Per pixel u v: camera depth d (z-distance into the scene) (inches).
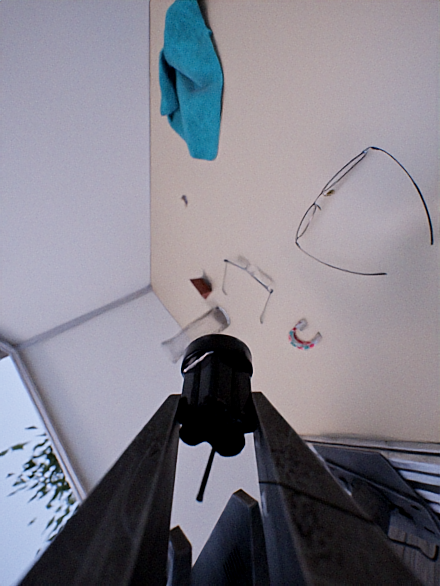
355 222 10.47
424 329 10.39
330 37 8.22
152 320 37.05
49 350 29.60
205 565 3.69
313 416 20.61
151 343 34.74
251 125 12.06
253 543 2.96
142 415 28.85
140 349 33.64
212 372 3.23
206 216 18.67
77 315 32.09
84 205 20.15
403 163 8.33
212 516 25.46
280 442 2.48
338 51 8.24
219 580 3.35
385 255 10.18
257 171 13.09
